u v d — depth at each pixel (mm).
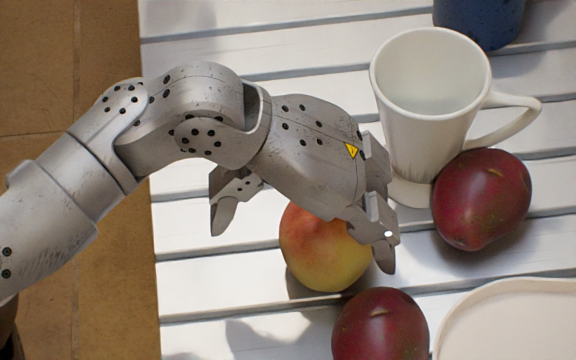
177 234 1054
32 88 2191
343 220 972
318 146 866
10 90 2190
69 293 1955
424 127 963
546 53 1154
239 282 1025
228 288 1022
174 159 854
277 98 874
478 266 1027
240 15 1192
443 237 1010
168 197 1084
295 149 853
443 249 1037
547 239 1040
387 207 914
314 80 1144
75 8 2301
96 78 2200
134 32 2259
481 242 1002
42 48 2243
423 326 942
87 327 1920
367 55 1159
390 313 930
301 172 852
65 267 1982
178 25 1187
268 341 994
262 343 993
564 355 963
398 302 939
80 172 821
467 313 986
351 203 870
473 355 965
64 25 2273
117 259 1987
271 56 1162
